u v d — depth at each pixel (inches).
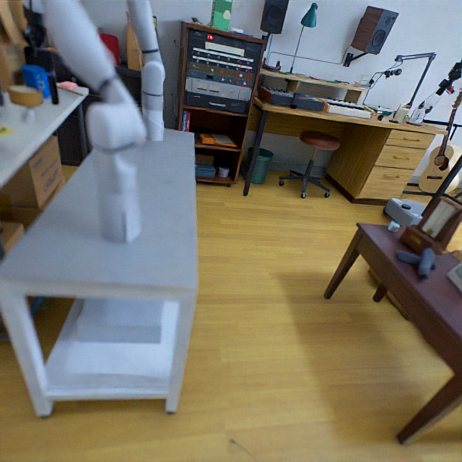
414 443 44.43
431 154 127.01
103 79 26.38
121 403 41.42
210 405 43.21
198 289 61.67
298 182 121.36
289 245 81.58
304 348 54.29
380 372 53.15
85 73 26.38
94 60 25.77
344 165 117.26
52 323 49.59
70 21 25.16
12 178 50.95
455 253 72.98
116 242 31.34
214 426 41.09
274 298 63.49
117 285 26.75
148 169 47.76
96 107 24.49
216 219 86.08
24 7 47.01
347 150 115.97
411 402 49.60
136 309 42.41
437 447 44.66
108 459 36.31
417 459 42.78
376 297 67.57
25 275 25.66
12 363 43.46
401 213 100.75
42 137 38.38
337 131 118.35
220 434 40.44
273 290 65.50
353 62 108.43
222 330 54.26
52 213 33.54
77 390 36.73
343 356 54.44
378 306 67.40
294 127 114.41
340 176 119.37
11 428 37.34
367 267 79.45
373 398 48.85
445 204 47.73
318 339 56.57
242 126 96.66
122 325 40.03
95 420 39.30
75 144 93.74
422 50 110.36
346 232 93.43
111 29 91.73
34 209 54.46
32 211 54.39
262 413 43.62
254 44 80.95
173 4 90.73
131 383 37.91
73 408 40.02
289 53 103.18
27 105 45.63
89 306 41.47
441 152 122.57
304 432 42.62
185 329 31.19
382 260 49.76
